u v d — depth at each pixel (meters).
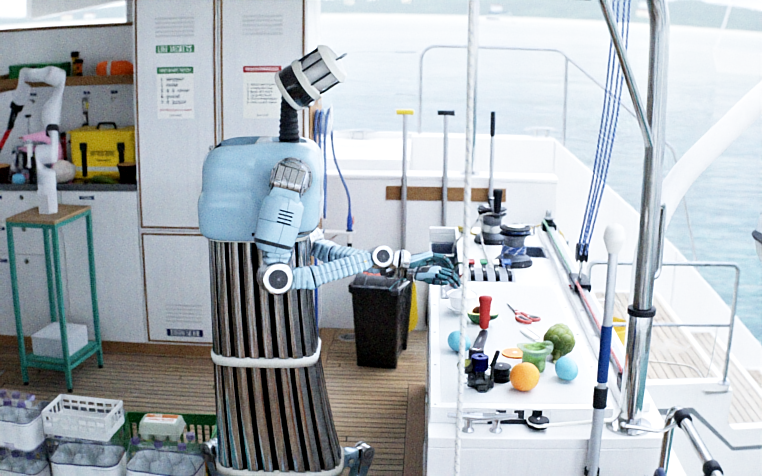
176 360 4.749
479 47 5.798
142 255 4.660
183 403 4.221
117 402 3.265
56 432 3.145
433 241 4.289
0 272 4.729
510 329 2.786
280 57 4.378
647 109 2.008
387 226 5.129
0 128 5.066
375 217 5.120
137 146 4.517
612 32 1.806
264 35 4.354
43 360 4.282
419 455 3.763
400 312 4.636
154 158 4.532
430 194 5.058
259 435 2.949
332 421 3.067
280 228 2.580
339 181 5.078
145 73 4.425
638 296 2.107
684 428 1.890
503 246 3.646
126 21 4.951
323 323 5.290
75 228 4.644
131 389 4.356
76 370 4.561
